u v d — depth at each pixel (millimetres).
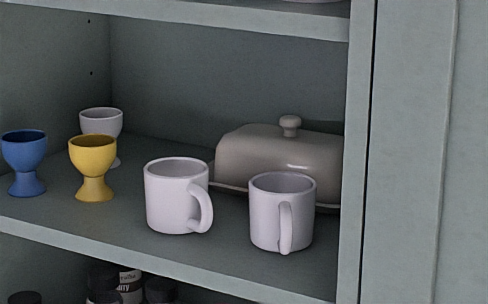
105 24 1112
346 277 695
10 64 977
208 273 777
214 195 943
